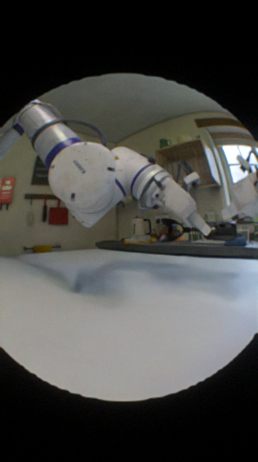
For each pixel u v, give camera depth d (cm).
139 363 9.7
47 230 152.9
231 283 26.3
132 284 34.7
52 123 20.7
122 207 207.3
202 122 103.8
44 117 20.6
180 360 9.0
